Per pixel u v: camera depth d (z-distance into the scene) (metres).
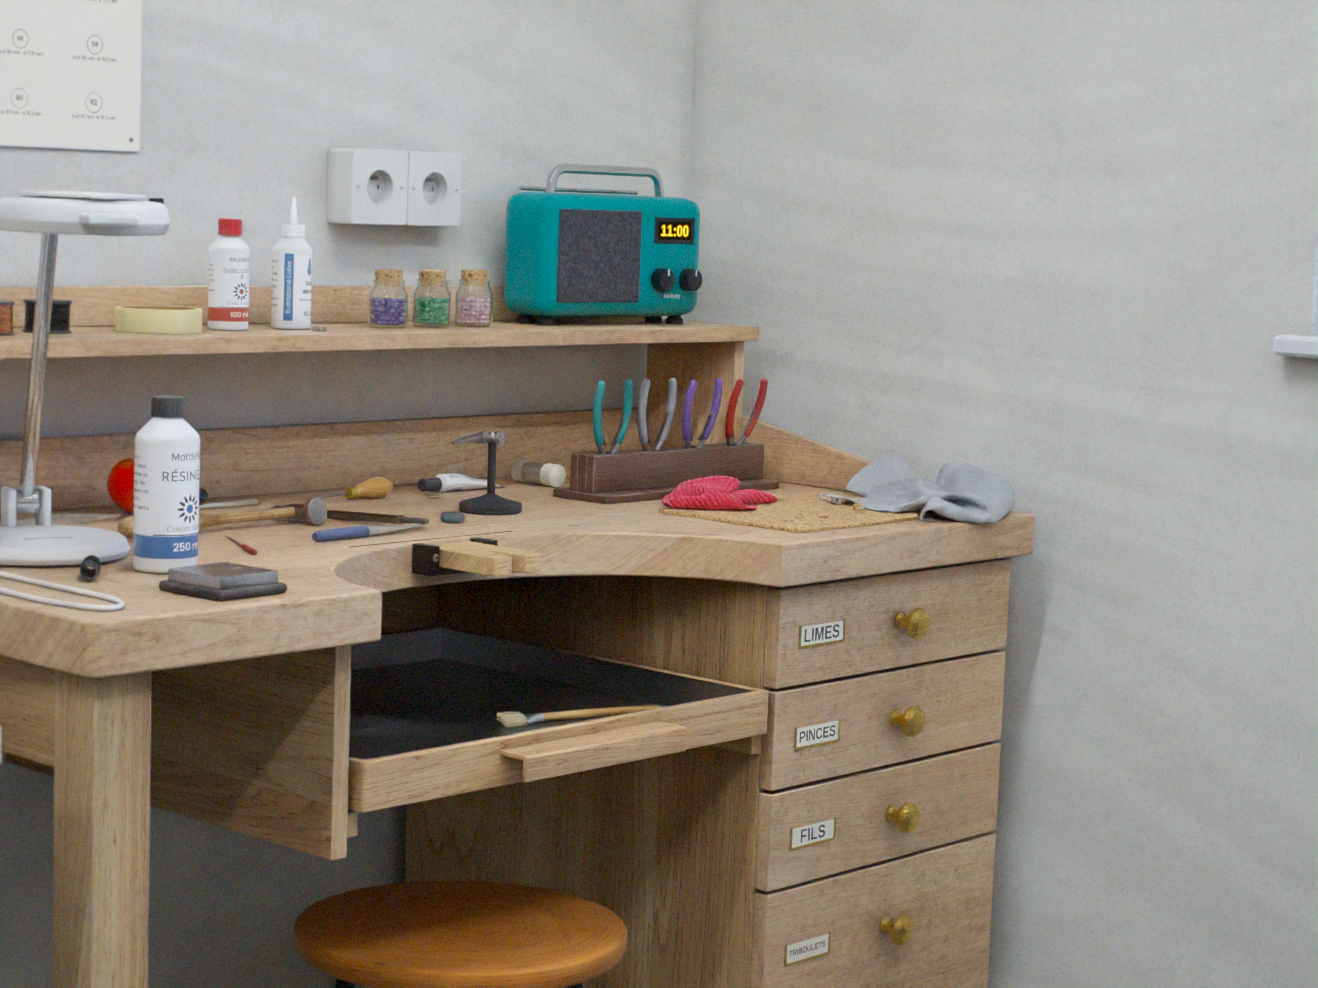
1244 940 2.892
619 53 3.253
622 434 2.961
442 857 3.030
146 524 2.263
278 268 2.759
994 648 2.968
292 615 2.158
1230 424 2.867
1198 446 2.896
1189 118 2.879
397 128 2.992
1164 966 2.964
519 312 3.076
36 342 2.314
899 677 2.837
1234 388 2.861
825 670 2.737
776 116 3.272
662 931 2.803
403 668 2.918
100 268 2.706
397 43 2.978
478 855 2.989
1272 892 2.865
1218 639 2.893
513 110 3.127
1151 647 2.951
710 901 2.754
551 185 3.067
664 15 3.307
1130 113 2.929
